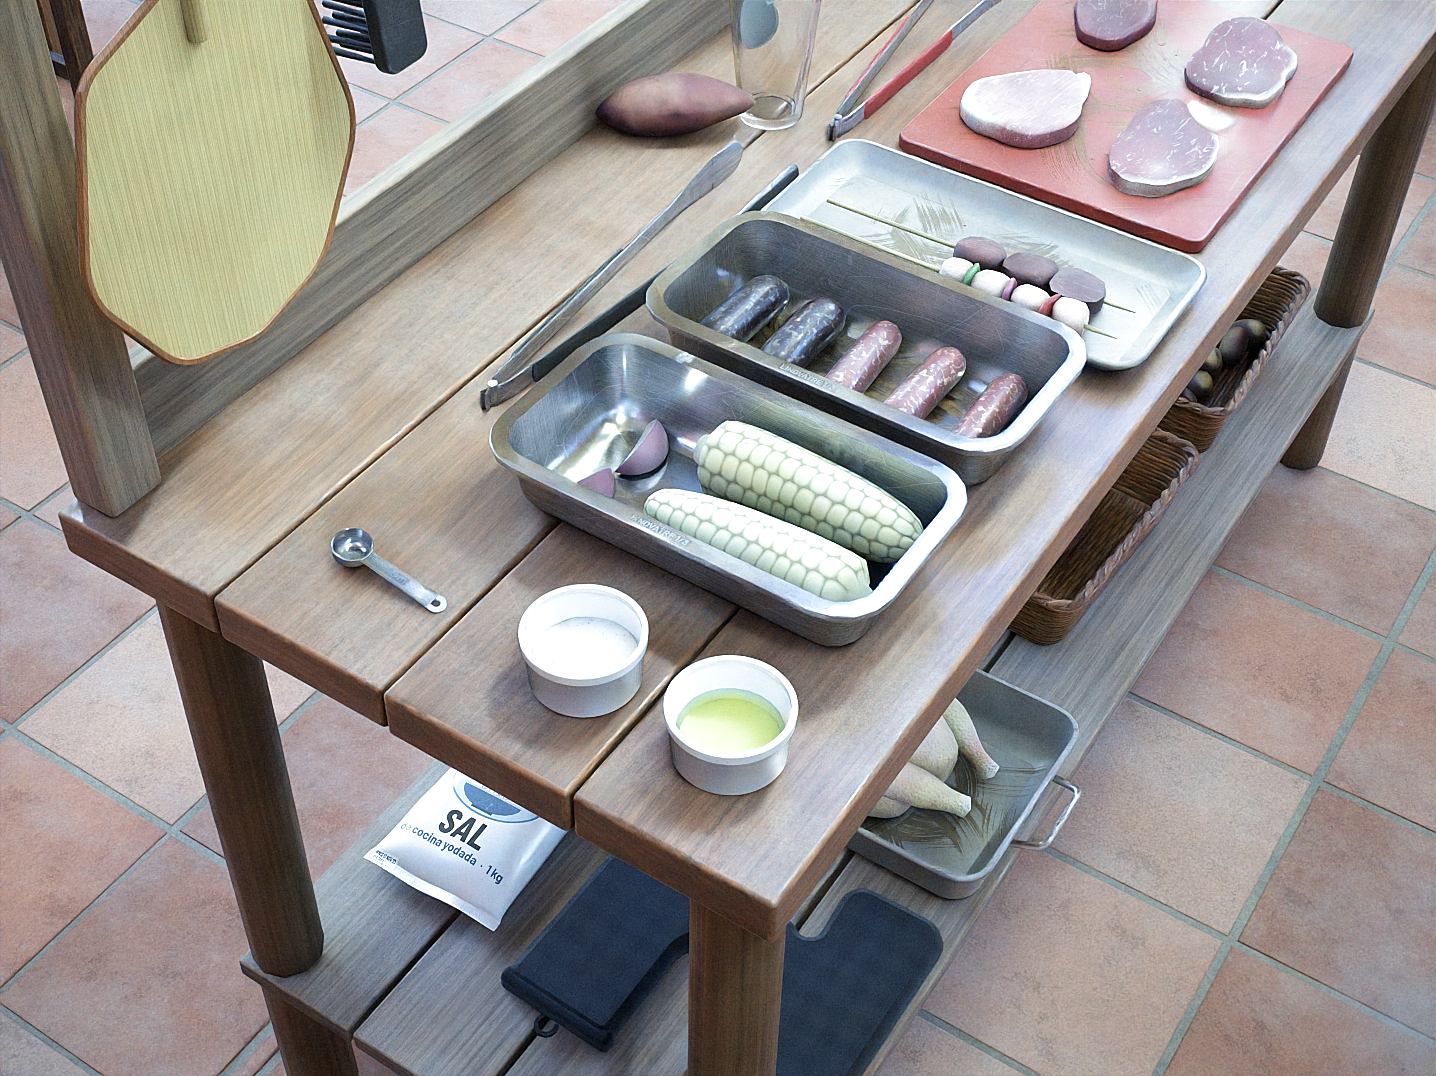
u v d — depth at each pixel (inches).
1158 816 89.61
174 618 56.98
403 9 49.08
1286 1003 82.43
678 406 55.67
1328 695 95.28
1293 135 68.87
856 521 50.99
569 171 66.29
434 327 59.81
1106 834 88.80
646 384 55.94
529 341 58.17
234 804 63.19
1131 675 82.33
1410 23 74.96
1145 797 90.41
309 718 92.93
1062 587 85.84
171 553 52.33
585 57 65.95
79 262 44.47
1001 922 85.16
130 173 44.63
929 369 56.63
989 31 73.88
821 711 48.65
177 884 85.77
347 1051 76.49
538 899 73.36
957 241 63.60
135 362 52.74
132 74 43.47
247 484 54.41
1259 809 90.00
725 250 59.60
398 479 54.68
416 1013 69.65
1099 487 55.87
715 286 59.79
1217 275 62.59
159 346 47.83
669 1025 69.49
